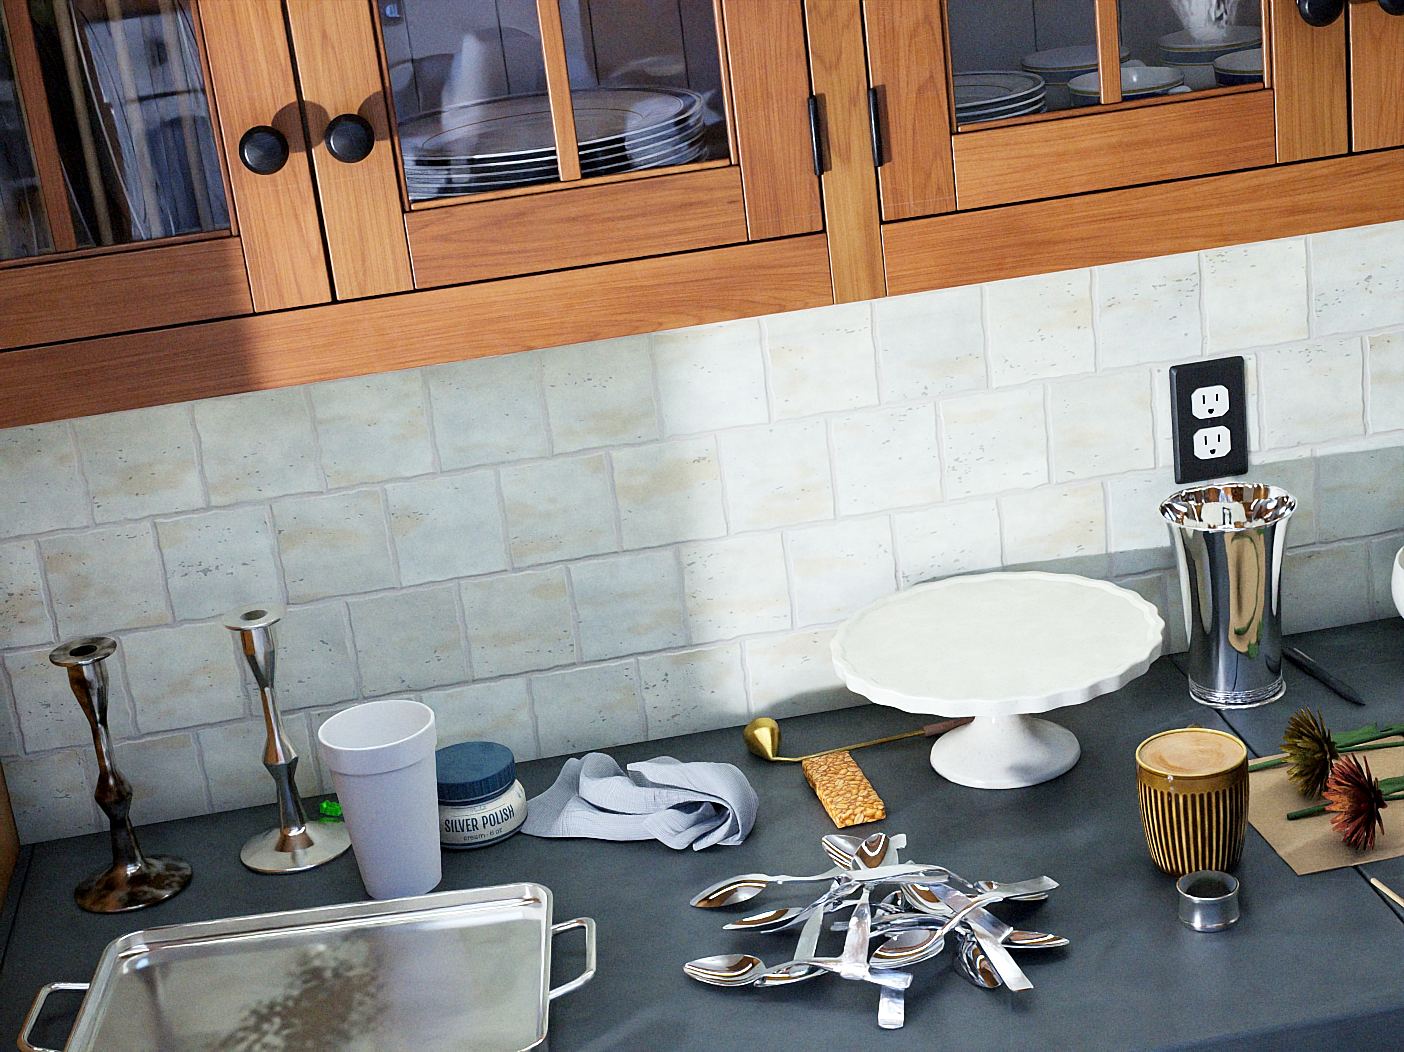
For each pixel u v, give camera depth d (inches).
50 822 84.81
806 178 68.37
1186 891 71.33
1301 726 77.06
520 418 82.64
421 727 78.31
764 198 68.38
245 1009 71.81
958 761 81.38
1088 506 86.75
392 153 66.48
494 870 78.95
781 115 67.70
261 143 64.62
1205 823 71.83
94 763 84.35
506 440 82.81
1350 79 69.86
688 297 68.99
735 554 85.36
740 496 84.70
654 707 86.77
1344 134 70.29
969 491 85.90
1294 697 84.42
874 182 68.70
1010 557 86.94
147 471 81.33
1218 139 69.79
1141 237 70.40
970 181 69.11
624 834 79.62
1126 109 69.26
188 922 77.99
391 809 76.27
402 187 66.91
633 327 69.03
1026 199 69.53
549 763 86.33
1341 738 80.77
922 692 77.38
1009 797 79.66
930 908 72.16
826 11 66.96
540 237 67.81
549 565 84.48
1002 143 68.89
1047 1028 66.26
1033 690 76.55
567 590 84.87
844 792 80.12
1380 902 70.60
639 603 85.42
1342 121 70.15
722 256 68.75
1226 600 82.60
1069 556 87.27
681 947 72.77
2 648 82.55
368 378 81.42
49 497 81.13
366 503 82.80
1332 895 71.29
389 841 76.75
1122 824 76.98
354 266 67.30
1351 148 70.57
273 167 64.91
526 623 85.04
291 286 67.22
